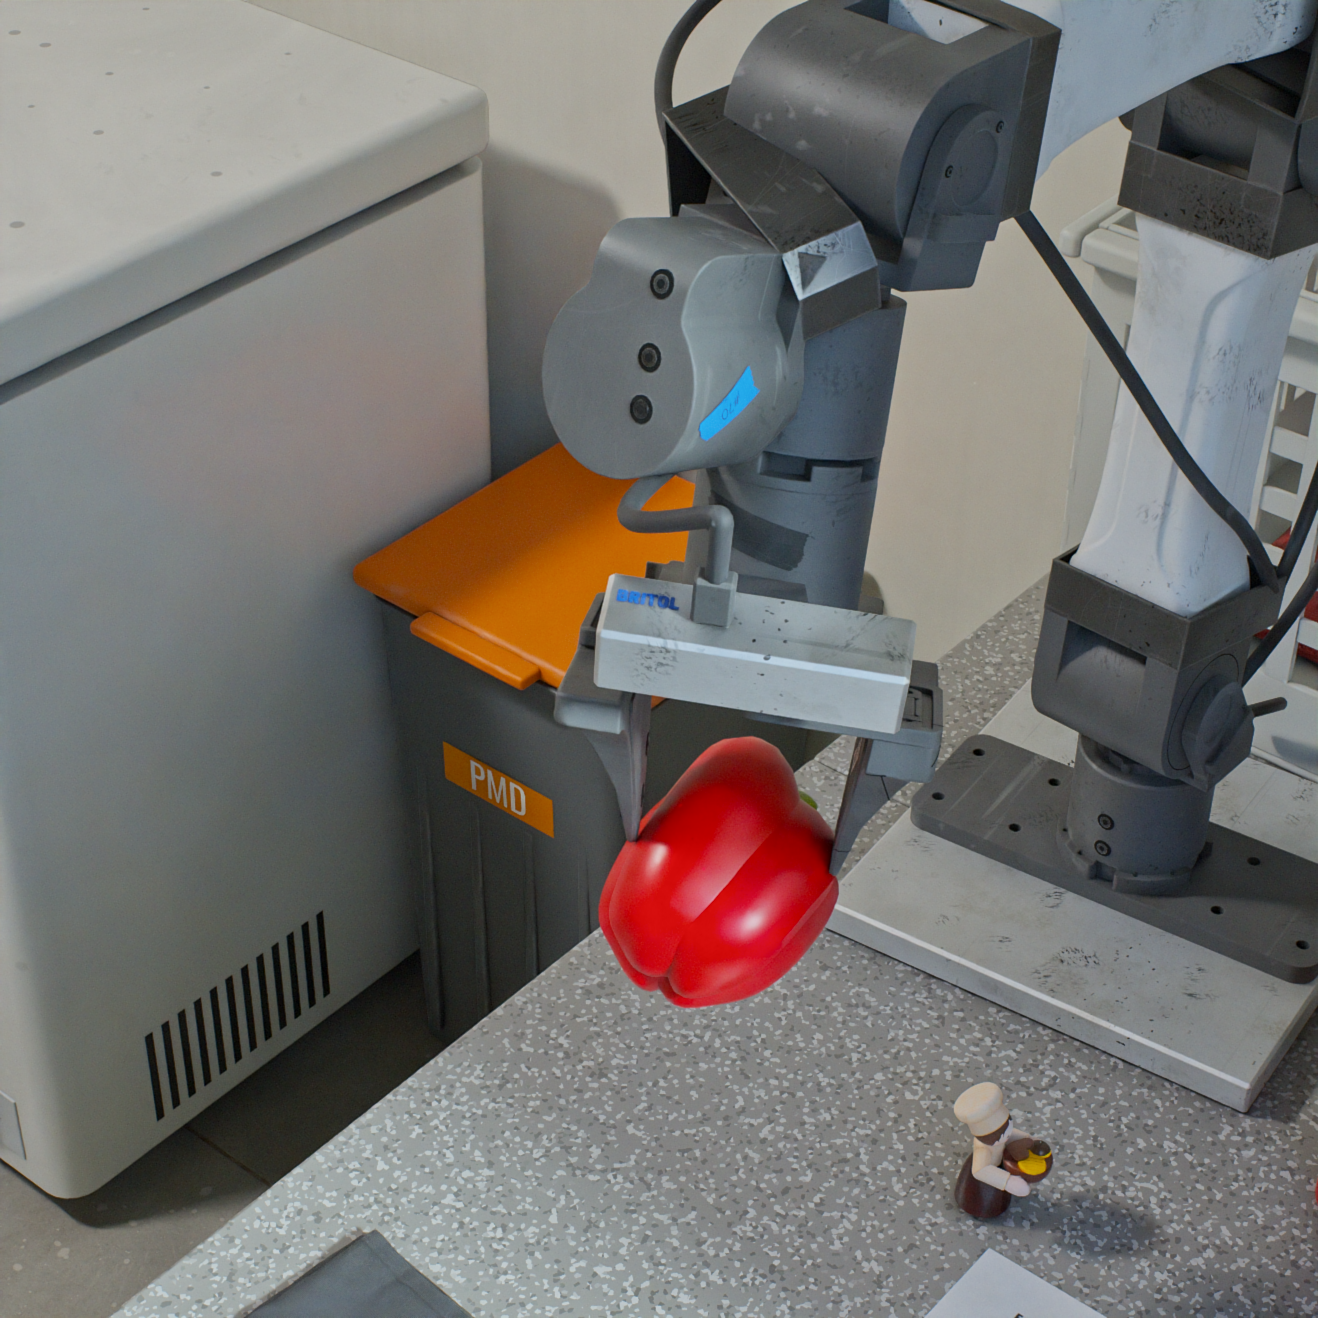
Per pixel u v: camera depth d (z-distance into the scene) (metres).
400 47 2.223
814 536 0.796
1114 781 1.127
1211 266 0.976
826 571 0.802
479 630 2.025
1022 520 2.012
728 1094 1.089
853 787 0.841
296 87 2.024
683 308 0.718
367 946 2.361
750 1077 1.097
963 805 1.202
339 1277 1.001
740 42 1.974
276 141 1.945
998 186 0.774
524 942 2.210
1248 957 1.128
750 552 0.798
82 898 2.024
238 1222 1.030
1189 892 1.154
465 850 2.200
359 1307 0.991
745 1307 0.998
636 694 0.833
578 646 0.843
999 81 0.764
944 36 0.791
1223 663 1.084
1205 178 0.961
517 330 2.294
